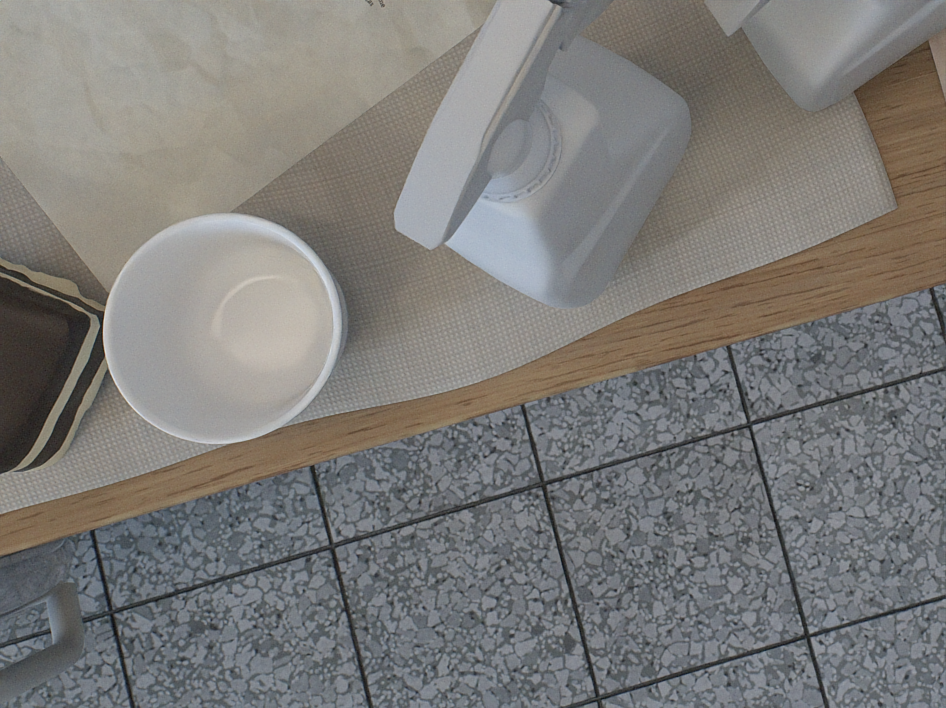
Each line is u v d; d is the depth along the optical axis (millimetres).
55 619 1139
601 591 1518
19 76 682
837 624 1516
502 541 1521
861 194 679
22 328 621
